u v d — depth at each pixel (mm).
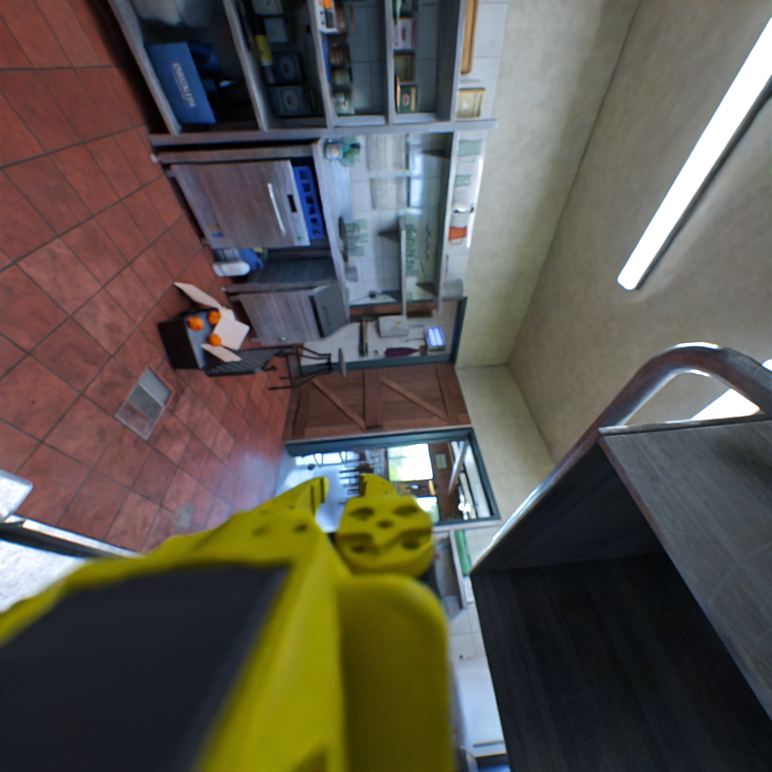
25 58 998
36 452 937
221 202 1712
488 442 3099
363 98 1857
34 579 216
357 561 51
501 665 606
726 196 1332
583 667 601
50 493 966
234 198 1702
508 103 1939
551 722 553
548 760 523
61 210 1073
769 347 1226
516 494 2726
